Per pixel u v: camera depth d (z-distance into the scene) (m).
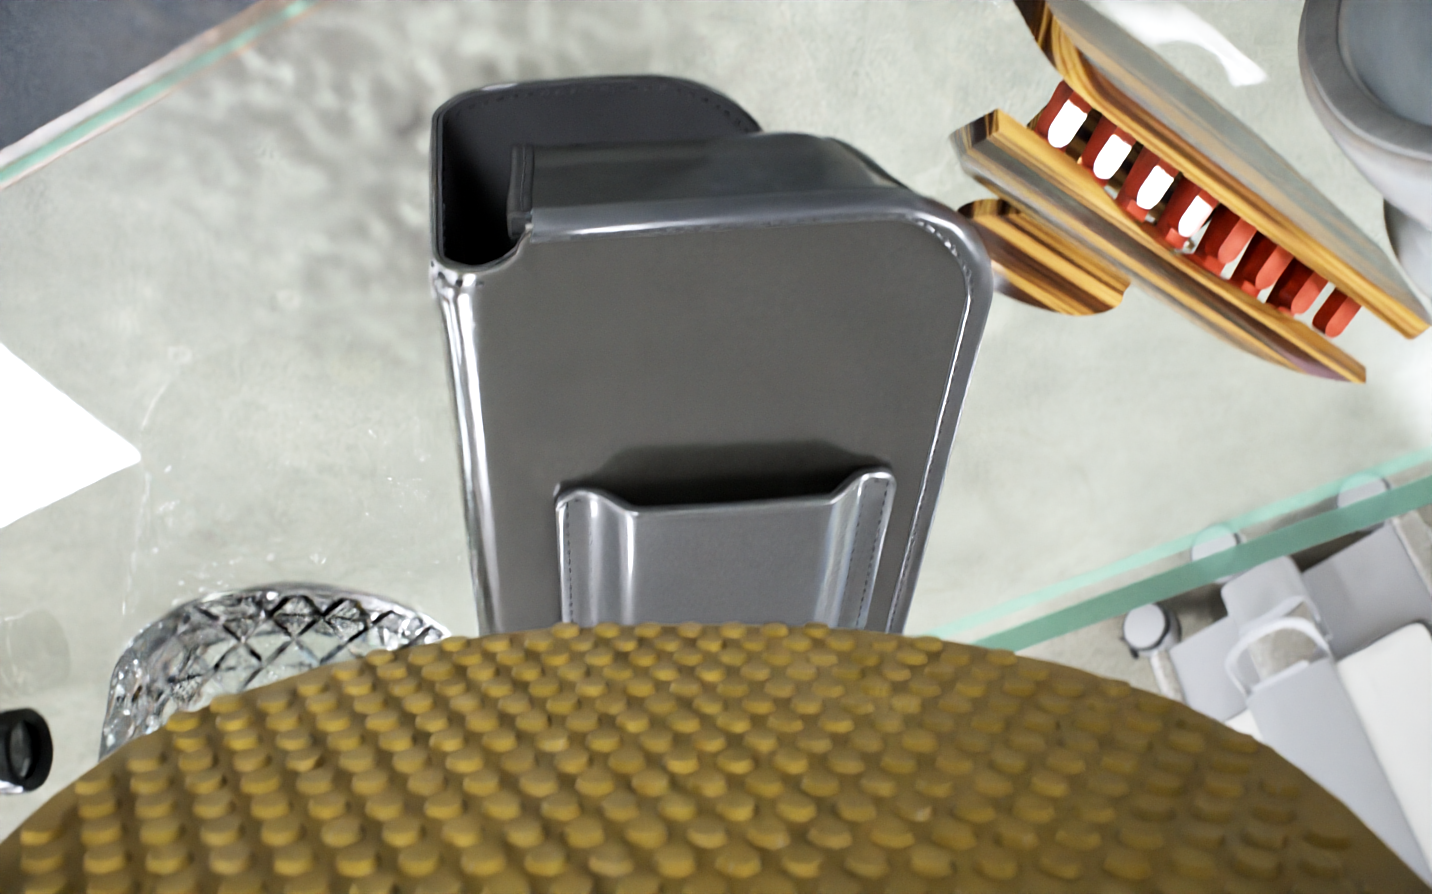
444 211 0.207
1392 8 0.215
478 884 0.091
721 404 0.220
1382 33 0.214
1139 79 0.210
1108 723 0.116
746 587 0.244
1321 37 0.206
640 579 0.239
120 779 0.108
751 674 0.129
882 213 0.194
